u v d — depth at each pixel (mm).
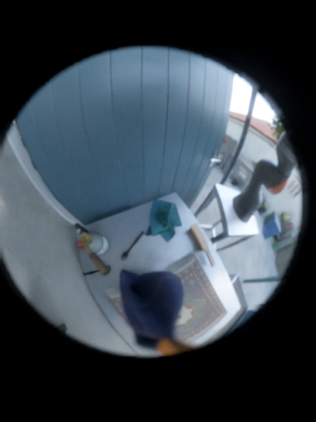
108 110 152
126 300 80
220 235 397
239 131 1117
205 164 489
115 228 400
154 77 71
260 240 723
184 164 440
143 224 415
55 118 72
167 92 130
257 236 824
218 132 294
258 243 710
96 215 515
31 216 106
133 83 87
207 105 161
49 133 95
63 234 278
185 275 258
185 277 253
